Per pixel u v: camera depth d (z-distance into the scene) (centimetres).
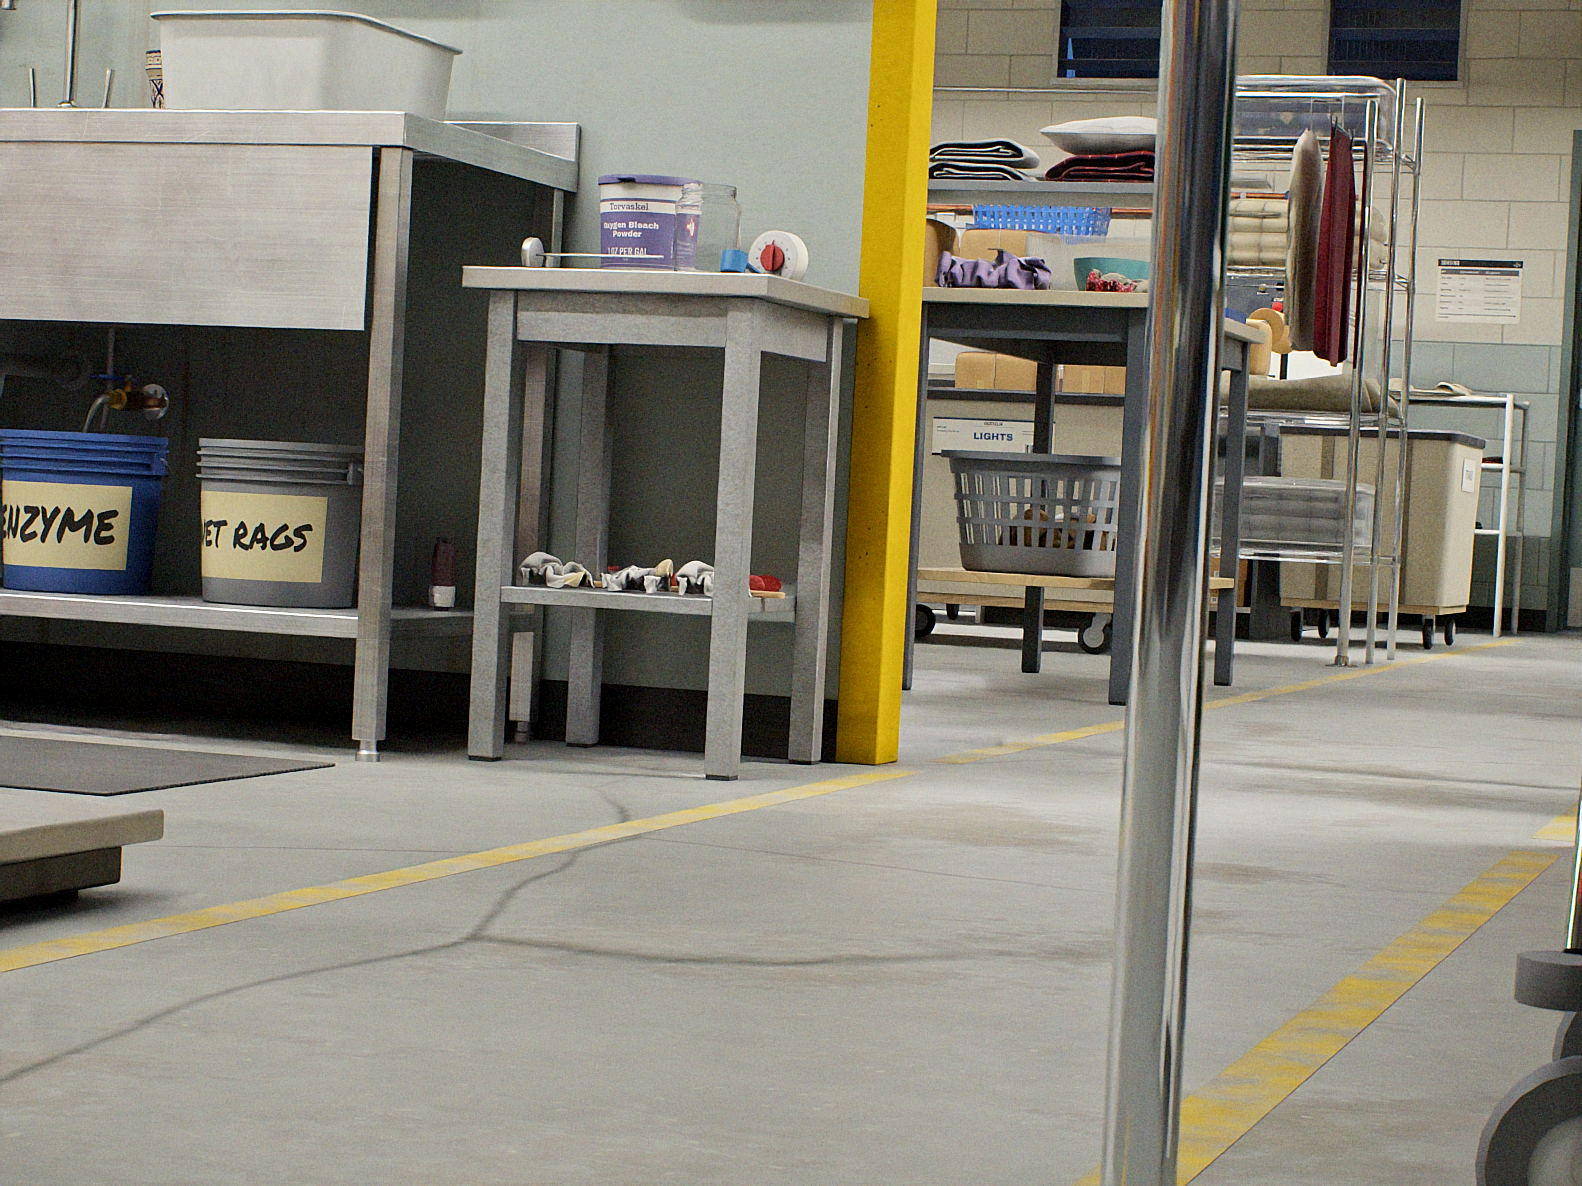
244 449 471.4
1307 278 937.0
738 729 453.3
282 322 454.0
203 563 479.2
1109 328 682.6
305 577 473.7
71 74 527.6
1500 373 1384.8
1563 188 1375.2
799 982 265.7
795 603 486.0
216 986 248.0
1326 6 1405.6
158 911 288.4
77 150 464.2
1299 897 344.7
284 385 522.9
